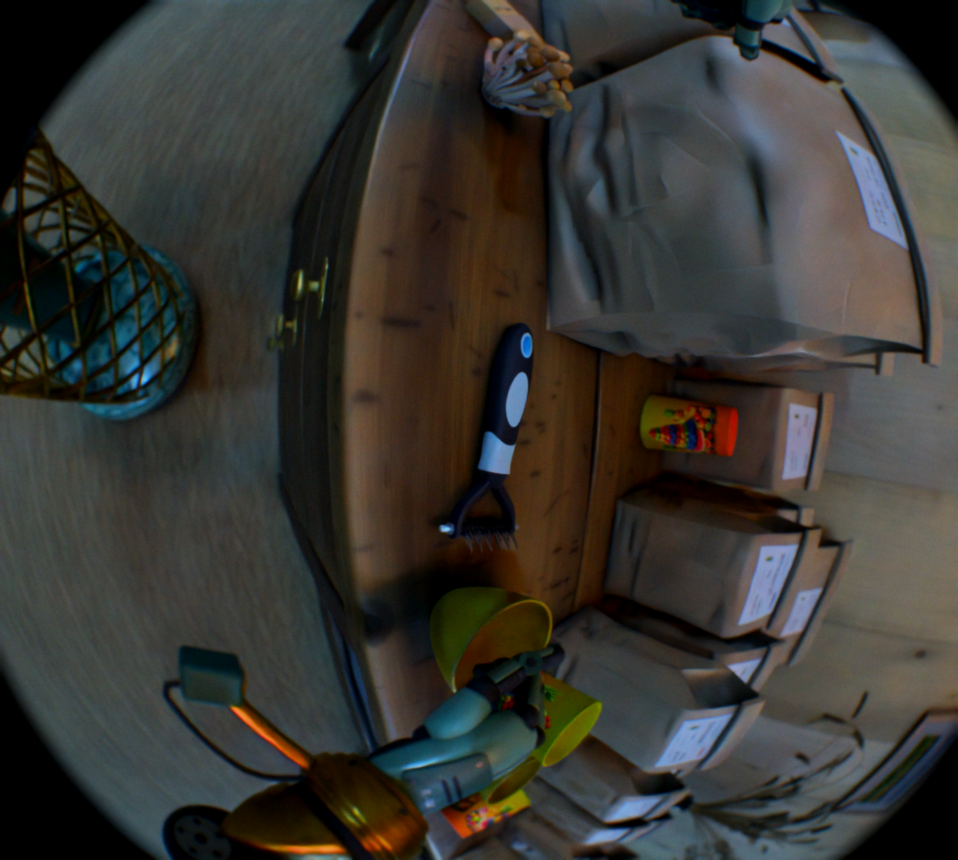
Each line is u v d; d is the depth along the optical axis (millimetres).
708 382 463
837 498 468
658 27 150
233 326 683
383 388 216
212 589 679
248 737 681
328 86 640
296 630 855
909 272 119
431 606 262
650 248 221
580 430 363
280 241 718
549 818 367
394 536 233
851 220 129
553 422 331
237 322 688
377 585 227
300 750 78
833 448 479
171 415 597
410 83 177
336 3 460
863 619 366
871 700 261
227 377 693
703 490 462
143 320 412
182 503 628
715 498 437
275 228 699
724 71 126
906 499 329
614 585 438
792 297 156
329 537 334
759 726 499
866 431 416
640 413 454
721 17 53
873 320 140
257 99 512
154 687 474
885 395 375
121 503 498
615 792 294
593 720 247
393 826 60
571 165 251
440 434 249
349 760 86
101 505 450
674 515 381
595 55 223
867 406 412
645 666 297
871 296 134
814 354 236
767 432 385
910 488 323
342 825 54
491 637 278
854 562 417
